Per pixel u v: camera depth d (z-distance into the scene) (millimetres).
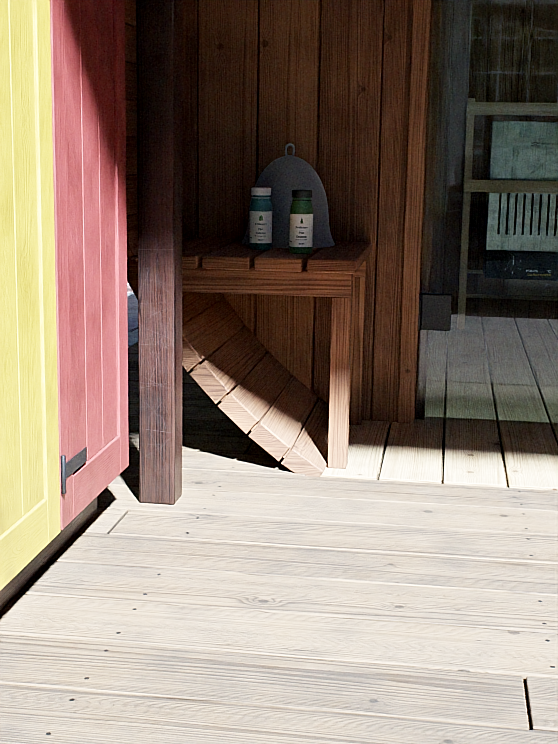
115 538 2024
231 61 2811
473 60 4582
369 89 2775
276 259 2401
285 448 2439
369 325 2882
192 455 2572
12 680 1486
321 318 2897
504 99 4592
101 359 1951
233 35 2799
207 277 2449
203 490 2322
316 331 2905
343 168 2819
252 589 1804
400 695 1463
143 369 2173
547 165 4326
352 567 1904
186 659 1555
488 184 4273
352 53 2765
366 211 2830
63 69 1684
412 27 2720
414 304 2840
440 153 4668
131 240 2428
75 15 1742
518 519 2166
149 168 2100
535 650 1602
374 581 1846
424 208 2845
